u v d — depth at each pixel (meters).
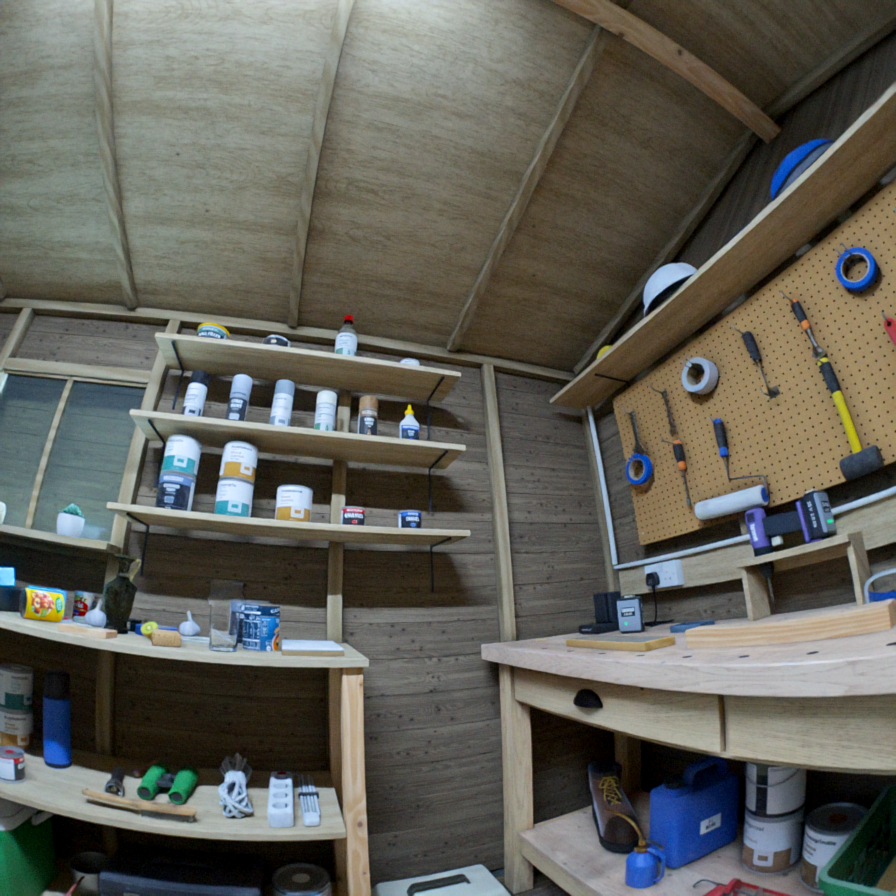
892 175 0.585
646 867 0.580
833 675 0.326
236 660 0.721
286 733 1.019
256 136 0.966
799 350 0.881
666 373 1.372
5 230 0.954
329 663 0.779
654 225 1.307
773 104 0.841
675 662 0.576
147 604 1.036
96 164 0.901
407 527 1.233
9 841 0.382
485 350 1.784
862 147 0.544
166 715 0.923
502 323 1.664
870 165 0.576
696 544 1.231
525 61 0.863
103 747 0.781
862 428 0.702
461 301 1.556
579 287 1.534
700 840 0.622
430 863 0.944
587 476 1.761
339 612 1.186
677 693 0.601
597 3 0.653
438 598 1.345
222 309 1.449
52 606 0.725
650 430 1.428
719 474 1.118
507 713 1.111
